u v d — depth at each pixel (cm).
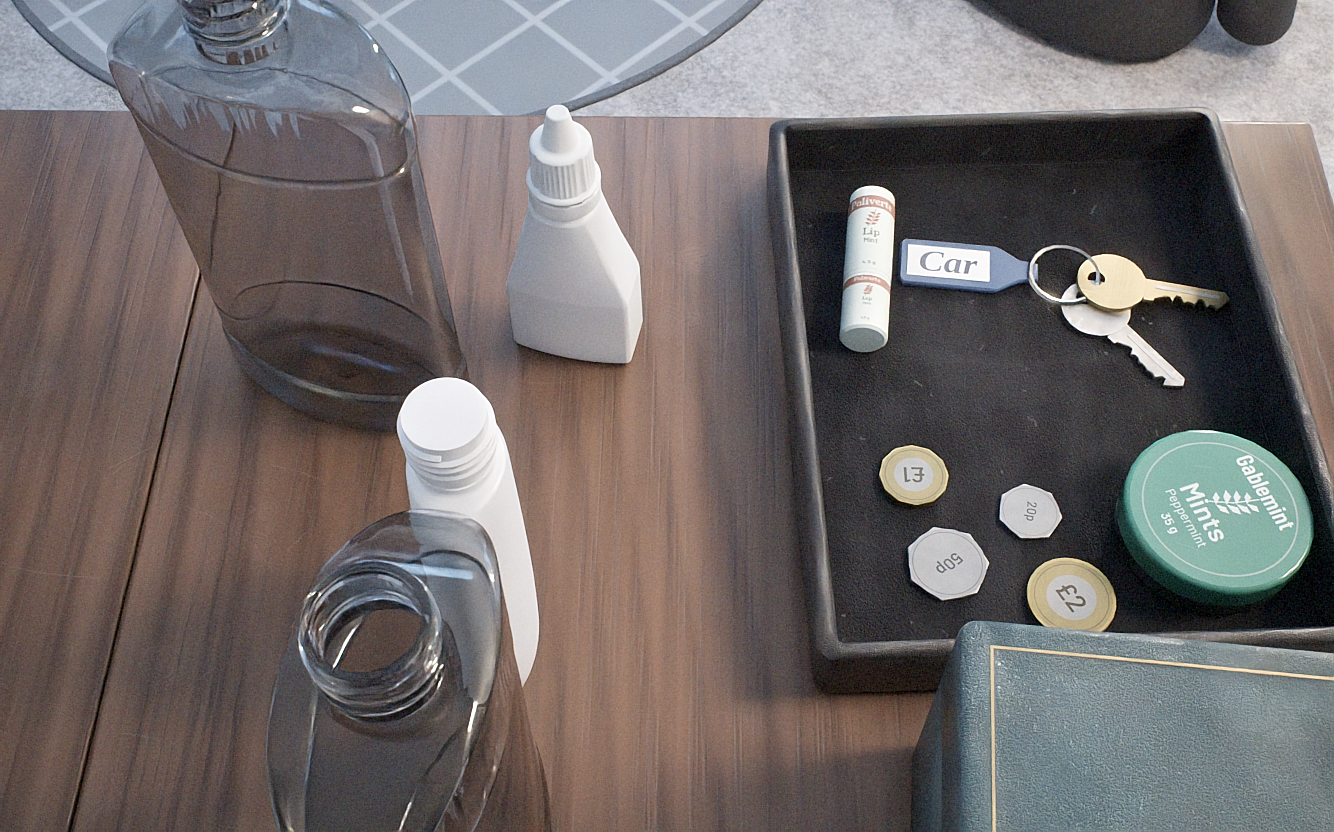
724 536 50.8
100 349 55.3
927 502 50.5
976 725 37.3
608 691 47.8
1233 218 54.5
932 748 41.8
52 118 61.6
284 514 51.4
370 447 52.8
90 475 52.3
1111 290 55.1
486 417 37.5
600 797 46.0
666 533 50.9
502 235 58.0
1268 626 48.3
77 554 50.7
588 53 188.3
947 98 184.4
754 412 53.5
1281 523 48.2
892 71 187.0
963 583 49.0
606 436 53.0
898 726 47.1
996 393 53.2
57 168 60.1
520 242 50.3
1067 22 184.0
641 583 49.9
